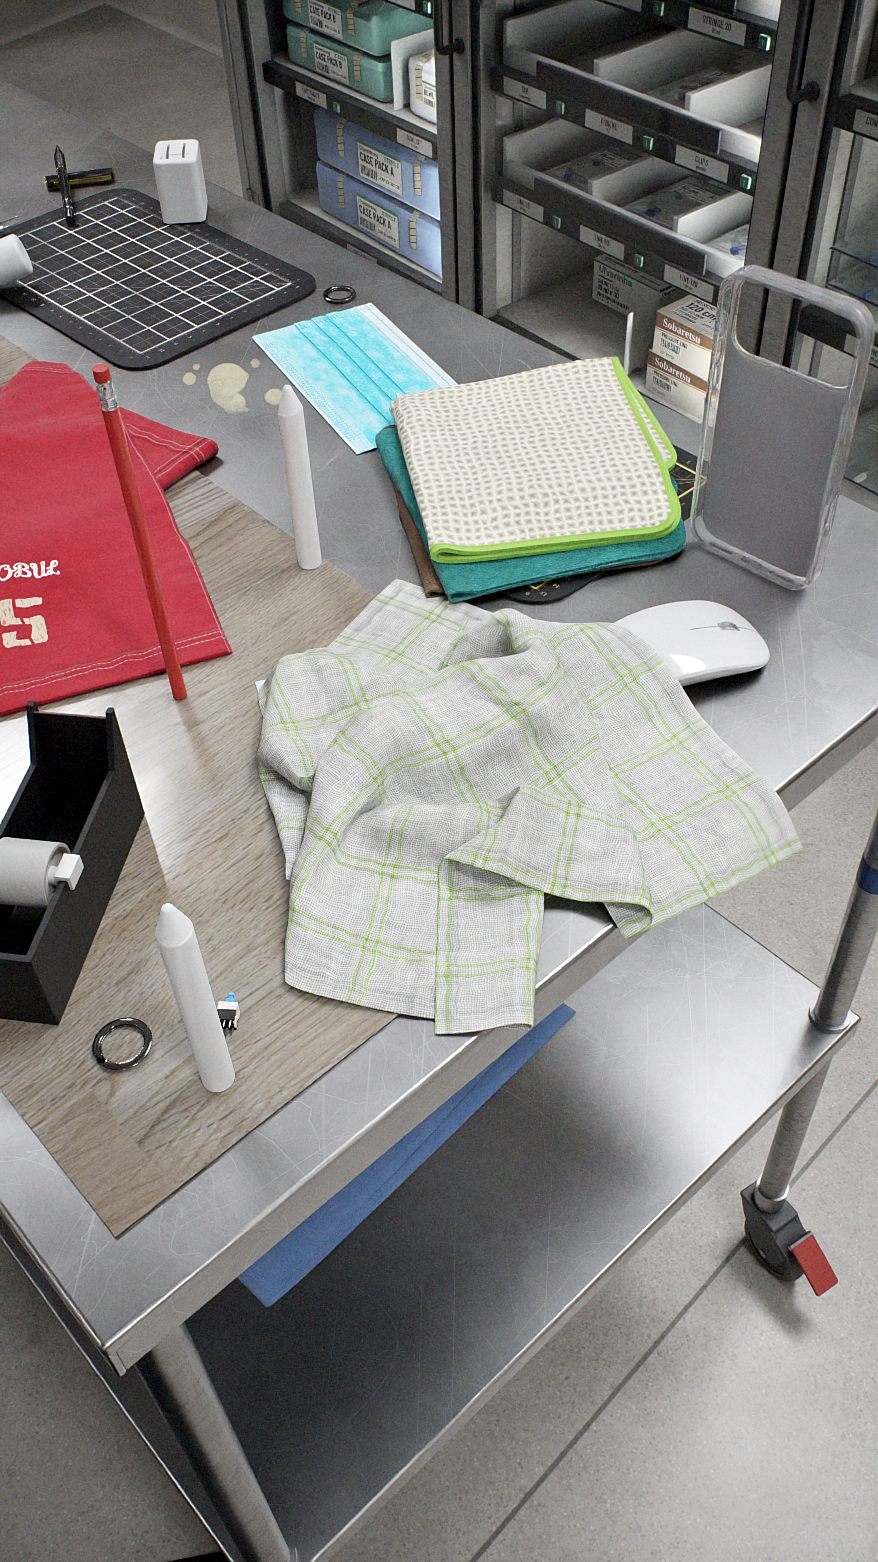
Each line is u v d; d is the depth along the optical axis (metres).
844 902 1.665
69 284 1.014
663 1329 1.313
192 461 0.830
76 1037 0.555
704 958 1.103
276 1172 0.511
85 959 0.580
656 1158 0.982
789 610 0.729
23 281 1.020
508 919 0.584
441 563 0.745
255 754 0.665
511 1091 1.024
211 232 1.067
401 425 0.819
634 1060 1.039
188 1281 0.485
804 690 0.685
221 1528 0.823
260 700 0.688
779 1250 1.288
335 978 0.565
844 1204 1.395
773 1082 1.022
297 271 1.016
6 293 1.007
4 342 0.959
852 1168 1.422
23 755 0.670
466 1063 0.555
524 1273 0.926
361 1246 0.944
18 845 0.555
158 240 1.060
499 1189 0.970
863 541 0.768
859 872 0.924
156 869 0.616
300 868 0.588
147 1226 0.498
